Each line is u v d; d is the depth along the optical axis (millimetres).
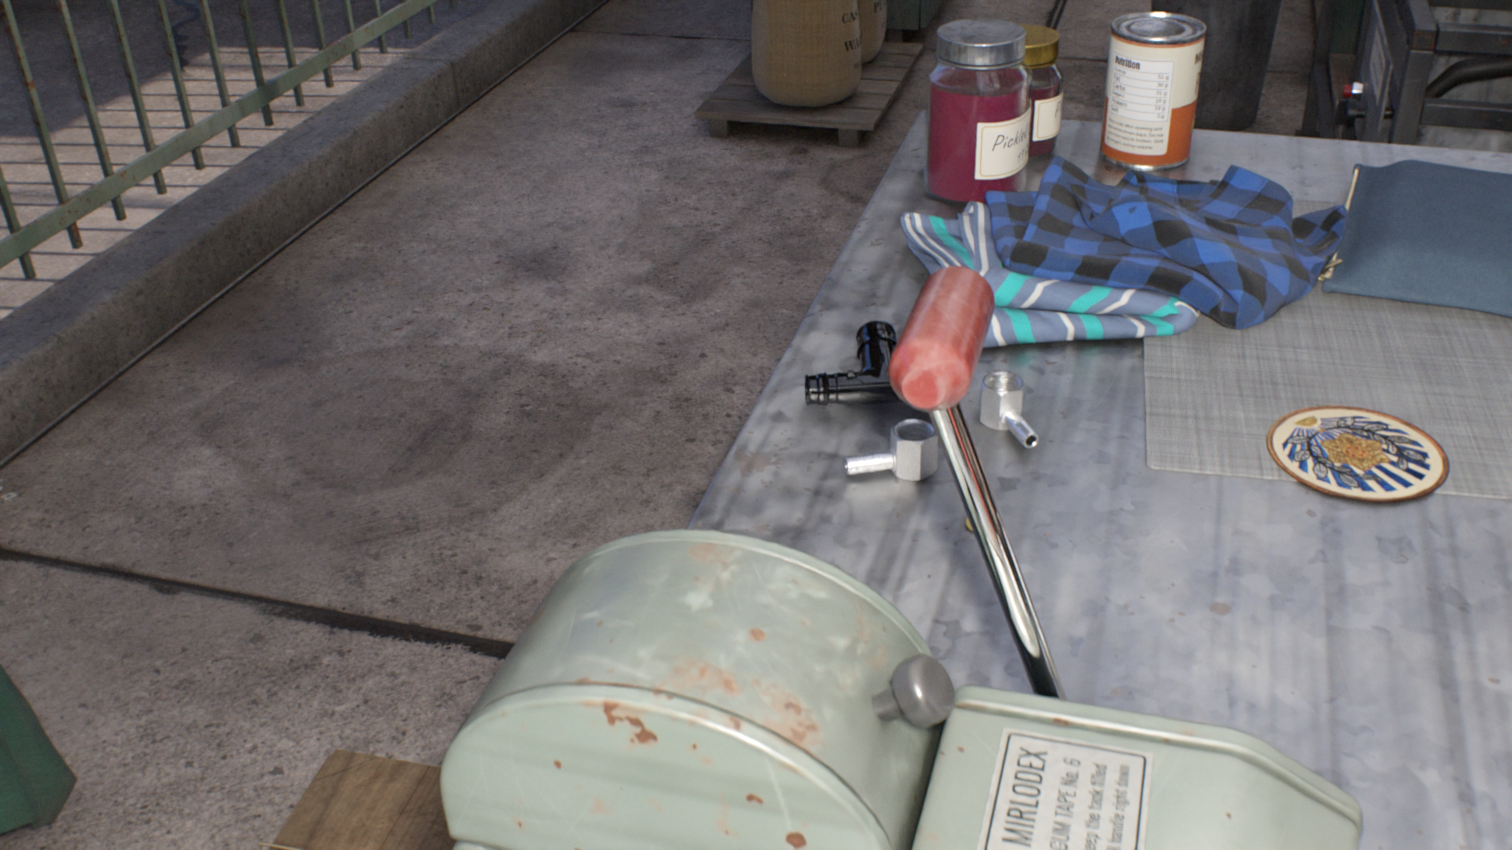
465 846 487
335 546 2103
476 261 2911
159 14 2688
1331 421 855
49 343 2413
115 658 1906
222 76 2881
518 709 441
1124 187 1089
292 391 2493
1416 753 628
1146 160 1189
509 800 467
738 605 464
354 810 1615
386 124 3358
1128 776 466
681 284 2787
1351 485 799
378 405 2441
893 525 787
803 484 824
